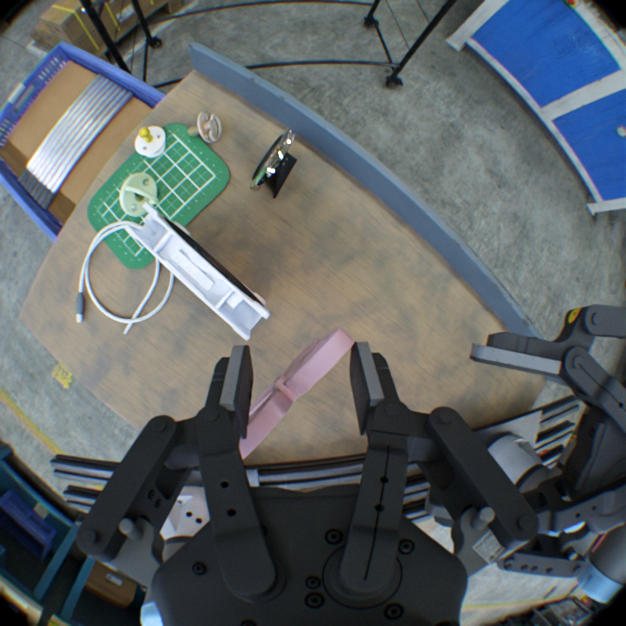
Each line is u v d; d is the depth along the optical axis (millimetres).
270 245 386
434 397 439
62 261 343
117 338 365
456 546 70
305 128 351
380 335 417
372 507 70
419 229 400
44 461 1231
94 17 469
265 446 406
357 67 1329
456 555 63
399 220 409
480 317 441
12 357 1169
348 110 1345
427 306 425
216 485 75
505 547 60
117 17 883
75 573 1170
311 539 67
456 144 1443
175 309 375
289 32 1255
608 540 115
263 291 390
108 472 345
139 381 374
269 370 399
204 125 335
